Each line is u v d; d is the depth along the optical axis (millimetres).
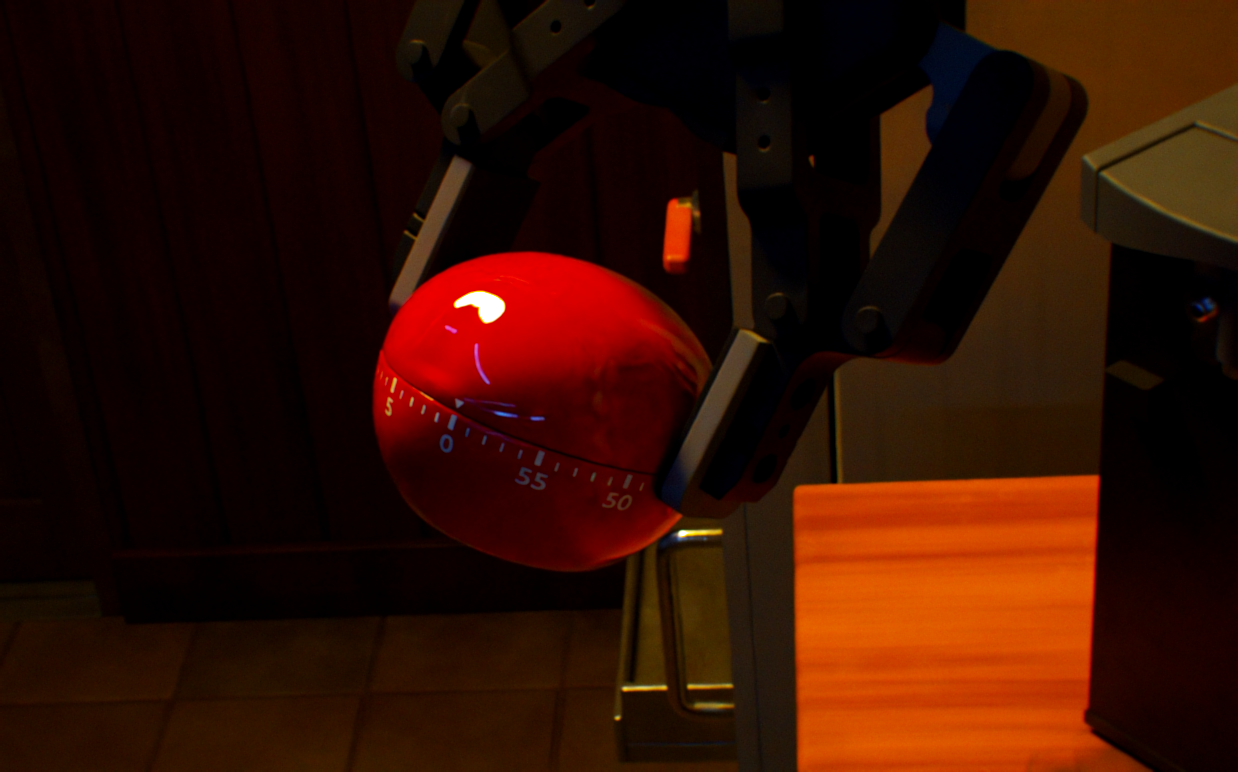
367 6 2132
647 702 1415
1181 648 786
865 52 425
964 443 1159
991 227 420
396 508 2427
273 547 2455
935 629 902
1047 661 880
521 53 462
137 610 2503
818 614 917
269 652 2450
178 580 2479
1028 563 934
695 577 1576
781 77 427
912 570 936
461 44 483
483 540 450
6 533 2555
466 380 438
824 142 444
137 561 2469
